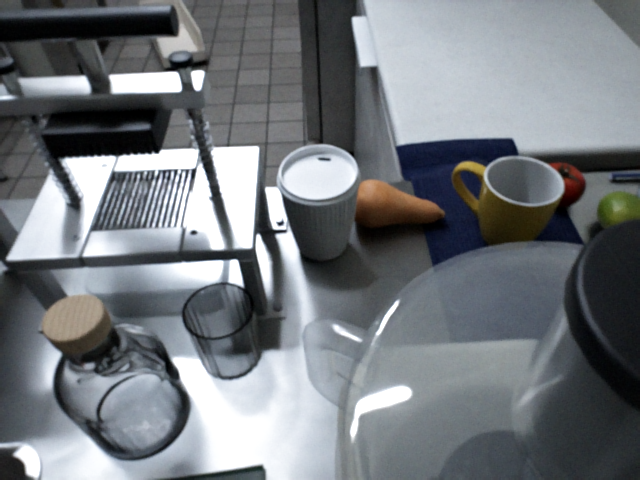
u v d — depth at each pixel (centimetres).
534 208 58.5
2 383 55.0
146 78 46.5
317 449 50.0
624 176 76.6
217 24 307.2
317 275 64.9
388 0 131.9
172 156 61.1
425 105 98.3
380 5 129.8
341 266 65.9
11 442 50.6
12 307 61.8
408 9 128.1
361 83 156.1
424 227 70.2
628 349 13.6
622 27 134.6
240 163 60.1
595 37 117.1
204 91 45.5
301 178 59.3
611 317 14.3
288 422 51.8
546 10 127.2
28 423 51.9
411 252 67.5
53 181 58.1
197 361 56.6
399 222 68.4
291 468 48.8
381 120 113.9
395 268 65.6
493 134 91.7
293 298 62.5
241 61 276.1
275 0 330.6
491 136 91.3
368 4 130.7
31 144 226.2
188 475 48.0
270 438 50.7
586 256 15.9
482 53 112.3
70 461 49.3
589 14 125.5
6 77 44.2
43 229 52.9
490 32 119.2
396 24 122.3
